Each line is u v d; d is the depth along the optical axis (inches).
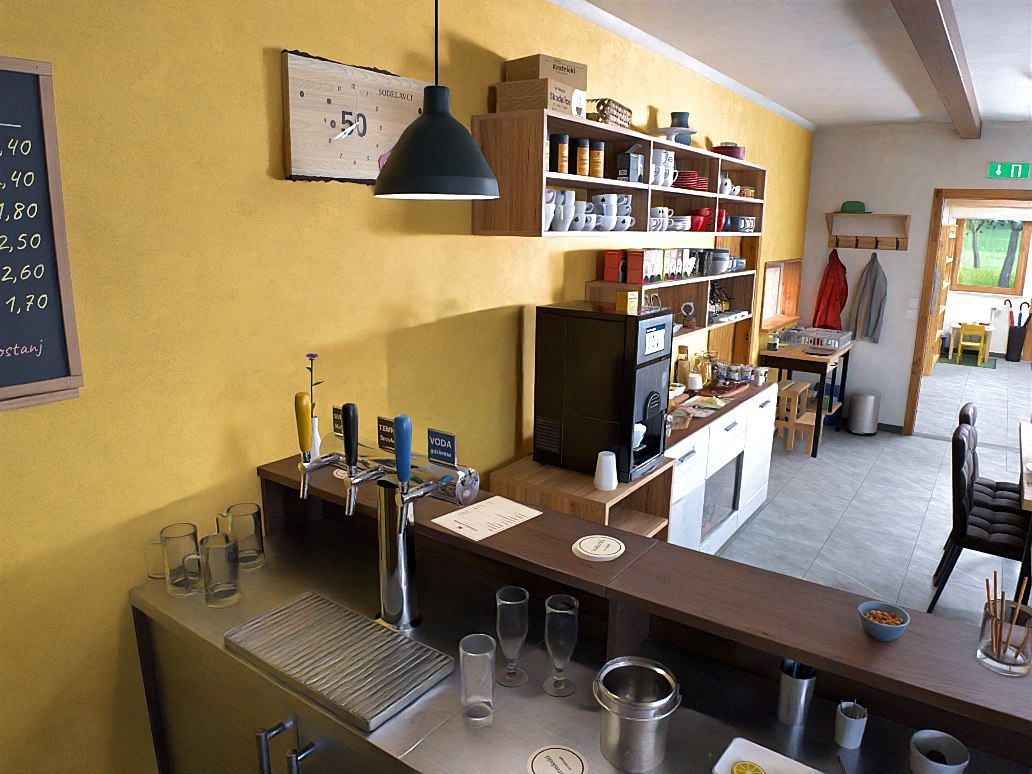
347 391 83.90
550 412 106.45
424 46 85.70
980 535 118.16
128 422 62.65
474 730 47.54
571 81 96.60
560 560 54.90
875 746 45.80
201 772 64.95
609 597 51.04
